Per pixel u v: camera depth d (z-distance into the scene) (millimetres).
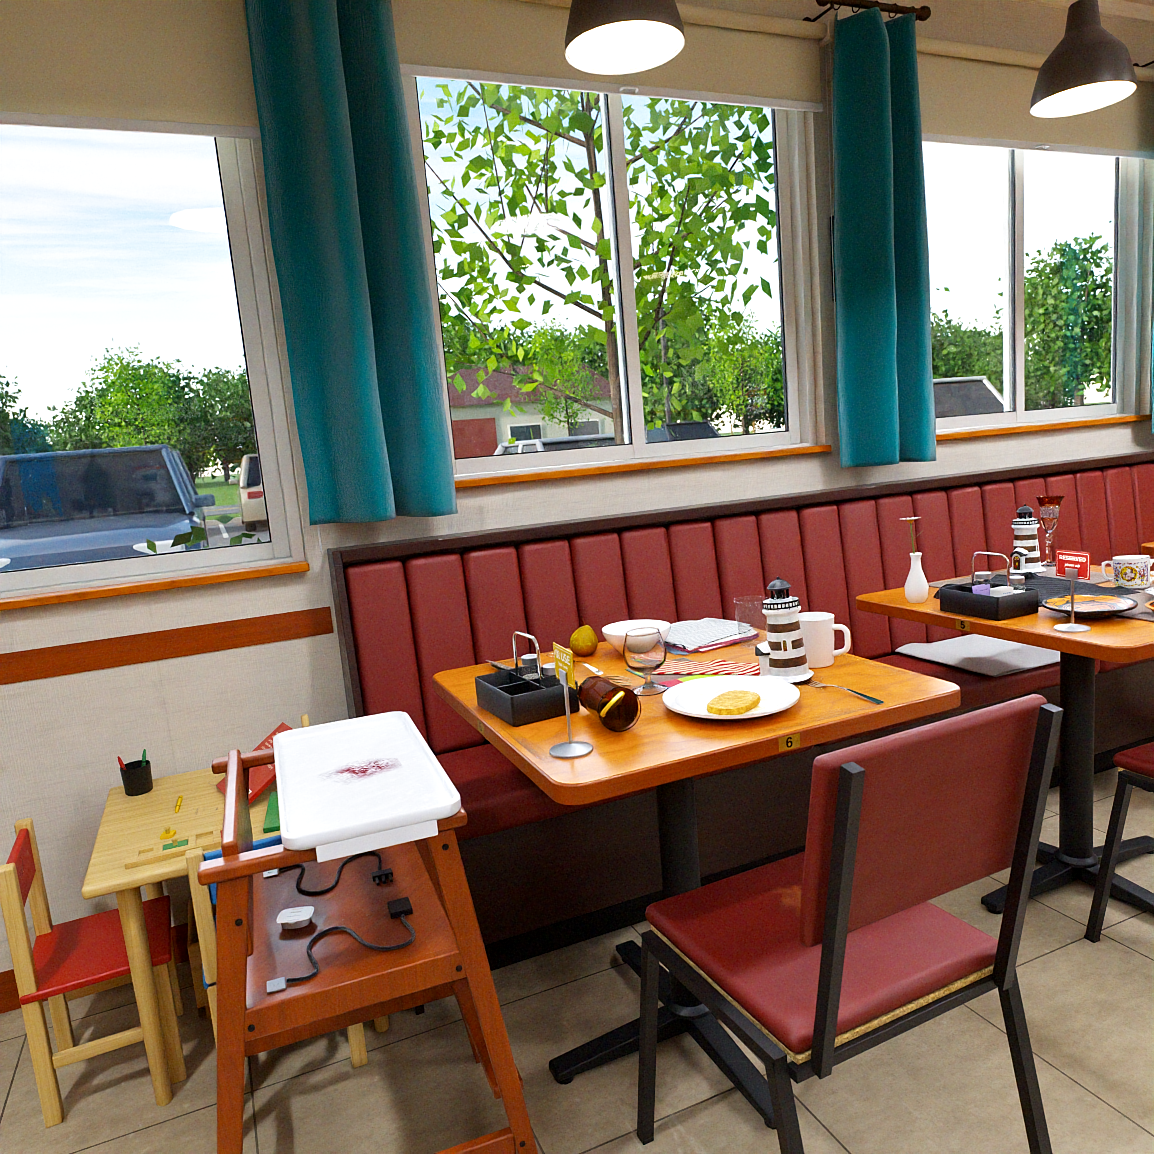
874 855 1058
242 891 1123
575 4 1456
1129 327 3441
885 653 2842
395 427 2196
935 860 1117
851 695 1494
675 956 1333
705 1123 1552
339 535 2244
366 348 2043
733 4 2524
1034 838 1155
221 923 1118
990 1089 1576
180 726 2141
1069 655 2132
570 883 2060
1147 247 3367
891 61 2640
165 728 2128
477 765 2140
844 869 996
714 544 2614
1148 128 3241
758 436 2822
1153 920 2043
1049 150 3045
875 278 2669
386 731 1577
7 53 1840
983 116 2919
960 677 2526
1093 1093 1548
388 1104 1661
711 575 2582
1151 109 3236
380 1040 1845
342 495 2159
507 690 1548
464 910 1235
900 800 1051
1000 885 2246
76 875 2085
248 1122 1645
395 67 2038
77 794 2067
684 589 2546
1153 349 3275
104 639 2050
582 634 1907
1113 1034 1687
